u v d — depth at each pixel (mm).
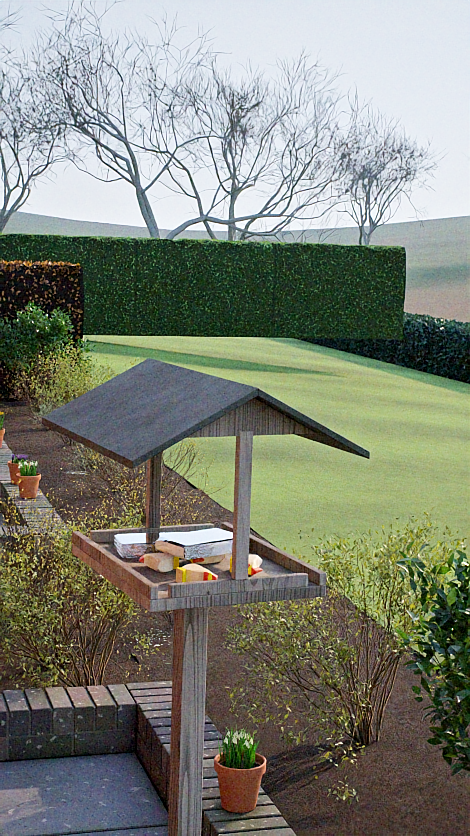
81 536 2506
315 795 4432
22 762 4606
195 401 2224
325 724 4658
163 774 4355
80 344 12973
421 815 4314
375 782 4542
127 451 2133
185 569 2275
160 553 2382
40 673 5275
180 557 2344
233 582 2226
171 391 2333
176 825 2463
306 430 2241
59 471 10179
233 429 2186
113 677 5520
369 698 4859
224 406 2137
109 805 4284
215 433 2174
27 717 4617
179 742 2439
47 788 4398
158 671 5629
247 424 2195
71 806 4267
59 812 4220
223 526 2658
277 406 2170
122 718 4710
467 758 3398
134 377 2515
